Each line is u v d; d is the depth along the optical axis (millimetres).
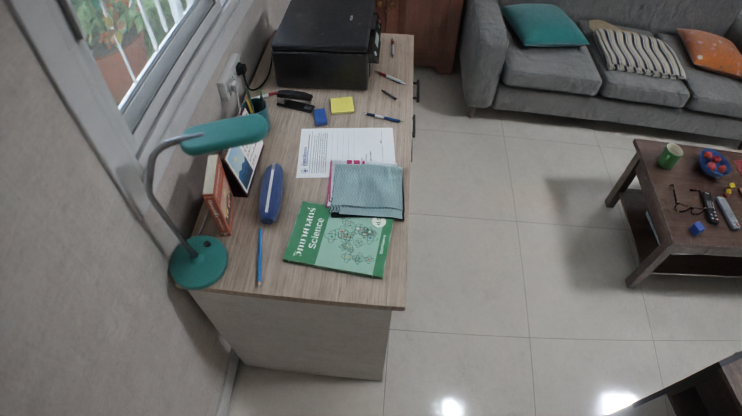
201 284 1063
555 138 2448
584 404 1572
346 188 1245
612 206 2135
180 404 1189
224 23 1329
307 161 1324
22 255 592
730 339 1691
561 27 2210
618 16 2479
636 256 1970
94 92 746
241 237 1164
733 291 1835
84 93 697
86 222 753
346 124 1420
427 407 1593
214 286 1077
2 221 549
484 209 2145
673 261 1795
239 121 809
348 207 1197
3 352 551
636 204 1990
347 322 1183
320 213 1195
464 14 2481
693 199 1626
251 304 1152
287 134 1395
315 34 1419
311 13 1507
